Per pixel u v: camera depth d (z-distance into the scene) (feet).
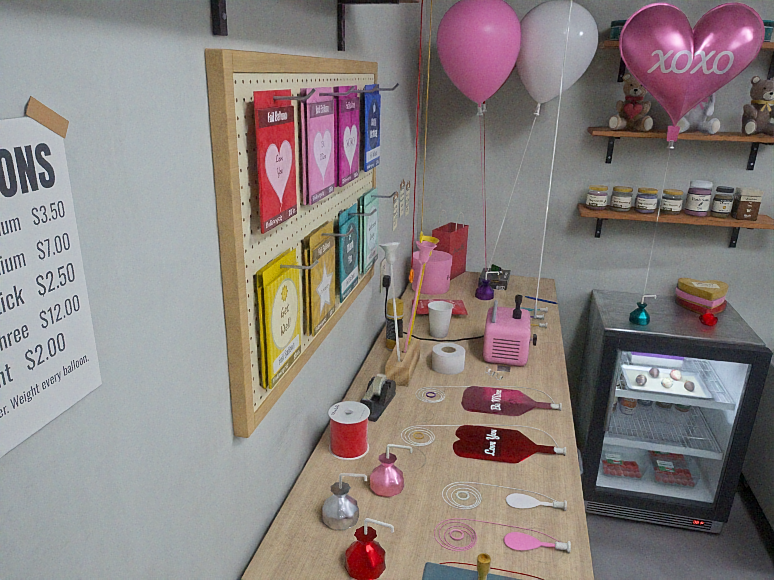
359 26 5.086
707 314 7.577
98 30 2.027
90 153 2.045
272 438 3.996
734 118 7.743
